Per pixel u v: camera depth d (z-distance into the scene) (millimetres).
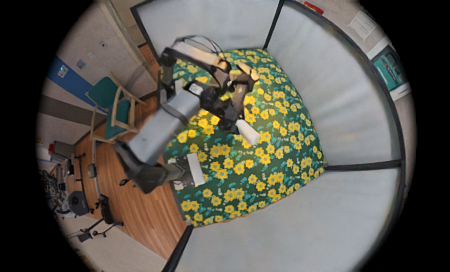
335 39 237
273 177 595
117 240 813
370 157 247
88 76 487
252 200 559
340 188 328
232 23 561
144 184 164
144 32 377
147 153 154
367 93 209
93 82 609
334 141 523
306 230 237
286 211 422
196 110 233
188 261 224
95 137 718
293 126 678
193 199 547
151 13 283
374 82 146
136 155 145
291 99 732
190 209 530
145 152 153
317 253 118
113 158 1242
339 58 287
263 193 571
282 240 242
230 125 361
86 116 909
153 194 1185
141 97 1417
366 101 231
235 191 570
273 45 752
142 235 974
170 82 560
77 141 1120
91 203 915
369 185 173
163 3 253
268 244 256
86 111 840
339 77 348
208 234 418
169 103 202
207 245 328
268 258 188
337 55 288
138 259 766
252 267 168
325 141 610
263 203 556
